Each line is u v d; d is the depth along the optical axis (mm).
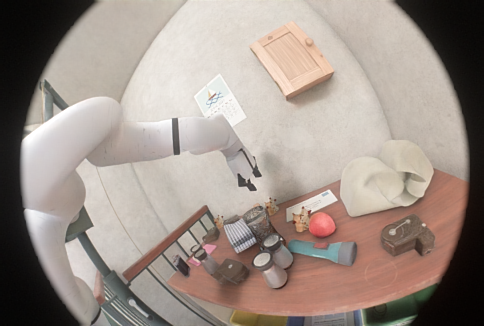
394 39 141
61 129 66
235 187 788
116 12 288
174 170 942
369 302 106
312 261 275
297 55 405
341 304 135
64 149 69
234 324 469
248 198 778
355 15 195
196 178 879
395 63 193
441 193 125
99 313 86
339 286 171
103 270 252
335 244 237
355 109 450
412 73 154
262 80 564
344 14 229
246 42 517
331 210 415
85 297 68
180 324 779
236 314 551
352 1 157
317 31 384
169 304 851
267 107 598
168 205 1117
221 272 343
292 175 651
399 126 323
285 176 665
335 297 155
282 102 567
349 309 123
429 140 188
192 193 937
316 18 355
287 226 485
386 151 289
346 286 162
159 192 1116
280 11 395
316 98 506
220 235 695
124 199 1028
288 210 588
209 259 392
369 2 117
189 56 640
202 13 508
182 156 871
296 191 666
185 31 586
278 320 558
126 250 835
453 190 97
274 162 665
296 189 663
